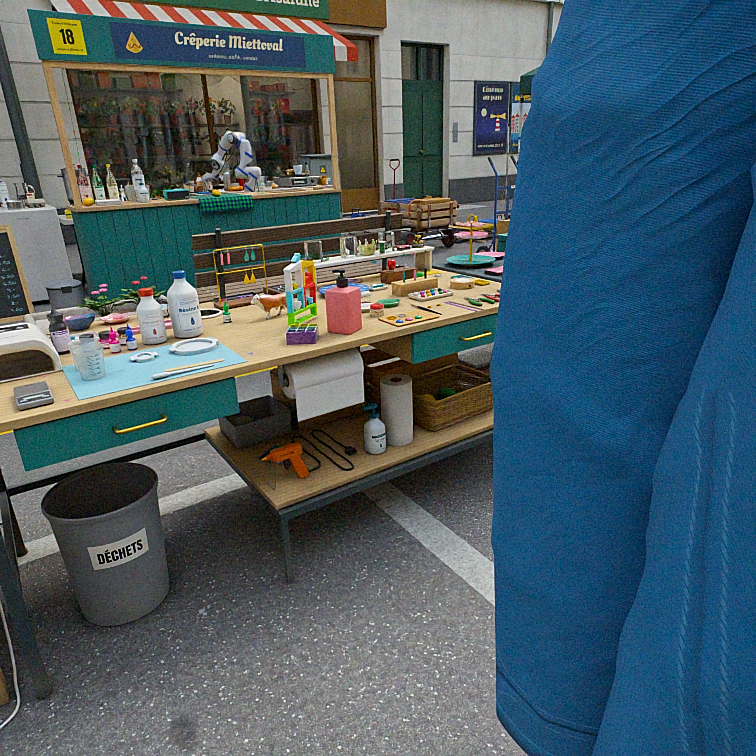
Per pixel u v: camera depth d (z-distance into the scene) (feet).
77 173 18.366
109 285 14.877
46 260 17.724
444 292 6.910
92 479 5.784
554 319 0.975
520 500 1.144
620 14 0.791
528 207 0.995
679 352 0.881
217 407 4.859
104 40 13.328
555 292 0.962
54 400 4.258
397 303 6.519
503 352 1.109
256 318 6.268
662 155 0.785
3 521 5.713
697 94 0.757
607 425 0.949
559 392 0.993
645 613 0.873
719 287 0.834
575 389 0.976
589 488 1.011
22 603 4.476
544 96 0.918
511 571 1.202
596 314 0.917
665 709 0.843
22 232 17.188
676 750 0.845
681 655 0.806
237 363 4.914
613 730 0.941
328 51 16.266
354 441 6.856
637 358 0.901
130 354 5.245
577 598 1.097
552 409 1.012
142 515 5.289
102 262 14.636
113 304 10.602
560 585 1.112
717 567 0.757
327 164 25.724
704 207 0.795
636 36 0.780
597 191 0.868
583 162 0.873
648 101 0.772
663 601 0.829
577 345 0.953
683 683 0.804
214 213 15.827
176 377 4.654
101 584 5.275
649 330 0.881
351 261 7.547
